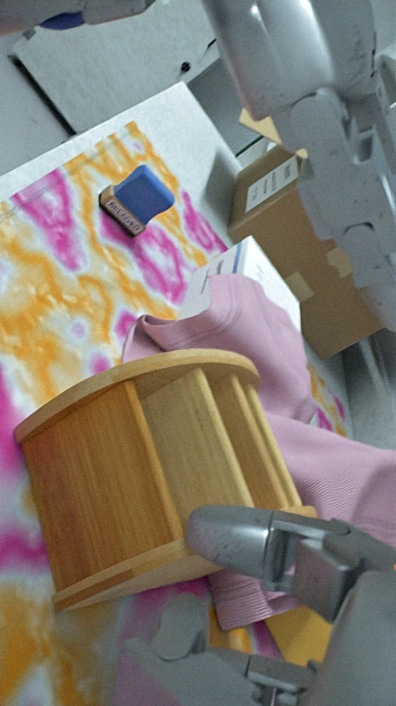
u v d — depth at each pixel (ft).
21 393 1.165
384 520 1.445
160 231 2.236
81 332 1.450
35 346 1.275
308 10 0.543
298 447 1.522
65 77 9.244
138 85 9.139
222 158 3.816
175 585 1.258
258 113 0.612
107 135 2.292
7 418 1.100
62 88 9.327
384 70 6.663
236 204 3.332
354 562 0.636
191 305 1.965
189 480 1.014
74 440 1.027
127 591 1.038
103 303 1.610
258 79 0.589
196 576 1.272
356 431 3.080
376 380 3.333
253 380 1.208
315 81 0.576
